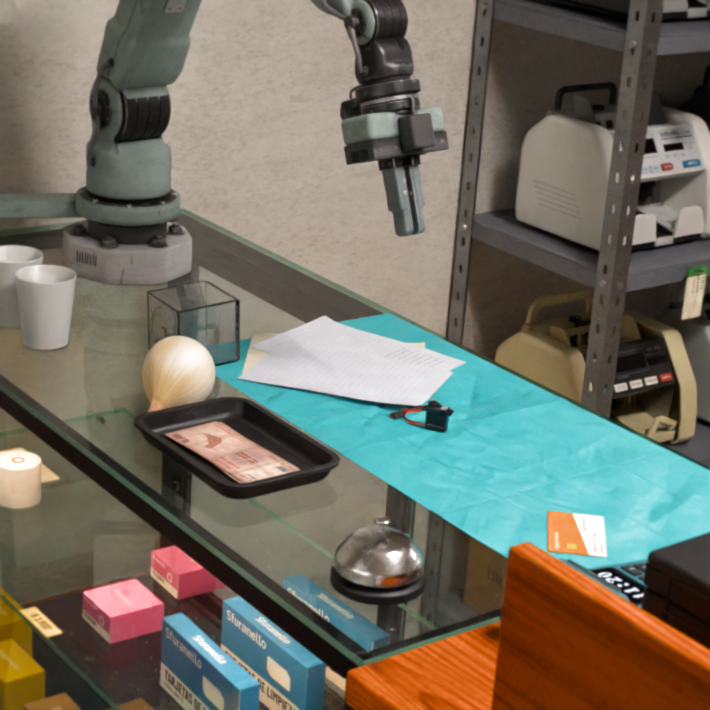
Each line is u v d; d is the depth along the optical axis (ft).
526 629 3.778
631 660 3.511
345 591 4.651
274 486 5.224
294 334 6.623
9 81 7.599
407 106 5.741
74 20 7.696
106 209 7.026
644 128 8.363
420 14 8.905
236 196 8.566
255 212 8.671
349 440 5.683
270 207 8.719
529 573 3.738
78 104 7.848
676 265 8.872
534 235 9.214
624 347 9.438
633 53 8.229
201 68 8.191
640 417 9.762
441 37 9.043
